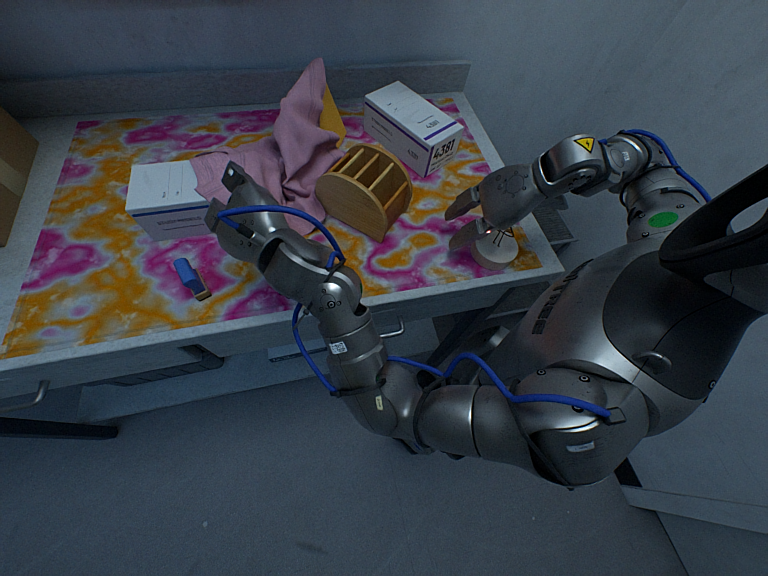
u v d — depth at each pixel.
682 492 0.988
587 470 0.239
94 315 0.469
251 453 1.174
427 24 0.694
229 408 1.241
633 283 0.286
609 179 0.381
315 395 1.288
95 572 0.989
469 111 0.784
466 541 1.096
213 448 1.173
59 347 0.443
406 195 0.566
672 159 0.431
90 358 0.453
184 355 0.564
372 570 1.041
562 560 1.091
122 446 1.154
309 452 1.190
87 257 0.513
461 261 0.564
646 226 0.360
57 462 1.117
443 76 0.776
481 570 1.062
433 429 0.295
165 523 1.059
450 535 1.101
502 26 0.732
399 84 0.674
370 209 0.507
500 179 0.439
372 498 1.136
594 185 0.387
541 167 0.389
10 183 0.544
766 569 0.870
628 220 0.419
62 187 0.577
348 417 1.258
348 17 0.651
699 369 0.244
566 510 1.162
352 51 0.708
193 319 0.477
